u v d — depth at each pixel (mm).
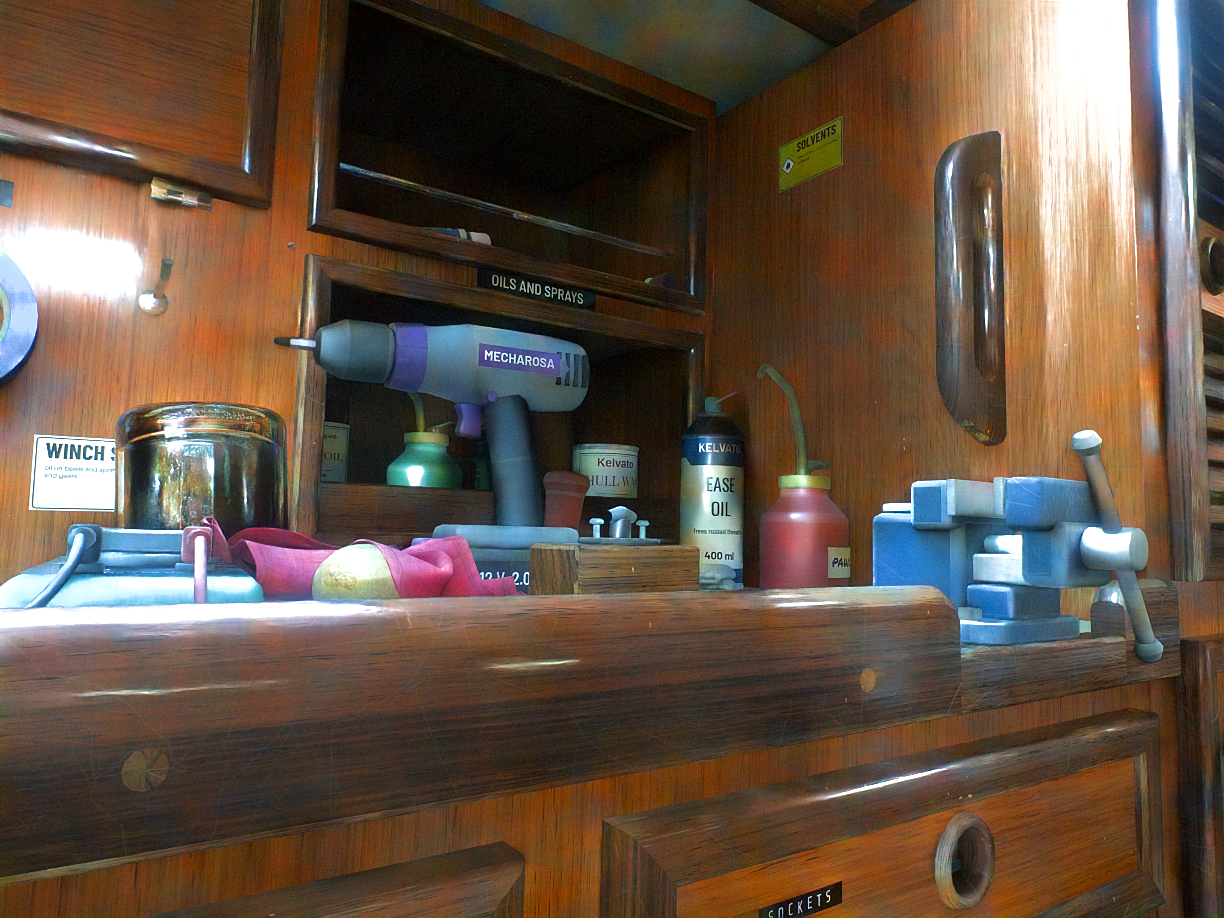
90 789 197
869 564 748
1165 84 608
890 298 751
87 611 203
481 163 1121
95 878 213
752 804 323
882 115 774
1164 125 607
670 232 1002
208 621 215
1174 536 582
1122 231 592
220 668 215
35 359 577
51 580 242
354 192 1024
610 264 1105
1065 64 635
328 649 231
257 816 218
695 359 907
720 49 870
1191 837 560
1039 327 636
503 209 812
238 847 233
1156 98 613
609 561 488
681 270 934
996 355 651
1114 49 606
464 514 768
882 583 506
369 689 237
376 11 728
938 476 698
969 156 646
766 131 901
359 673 235
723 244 945
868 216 779
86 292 597
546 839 289
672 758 297
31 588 254
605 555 486
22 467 569
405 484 777
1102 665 480
